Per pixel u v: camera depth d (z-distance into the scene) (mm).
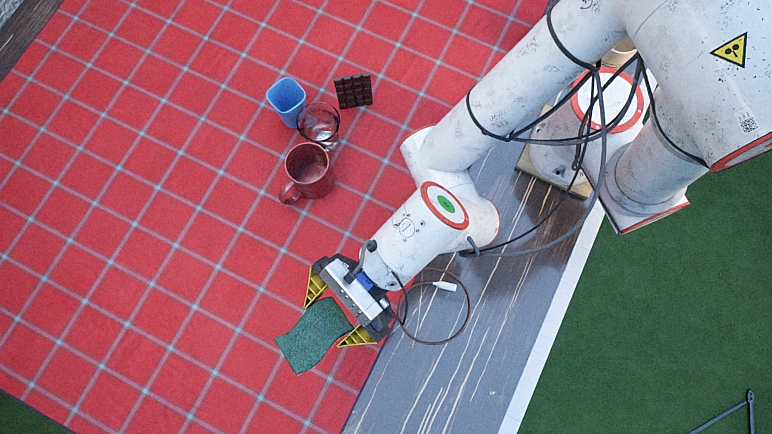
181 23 1154
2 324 981
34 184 1056
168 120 1090
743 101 411
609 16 512
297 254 1009
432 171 757
